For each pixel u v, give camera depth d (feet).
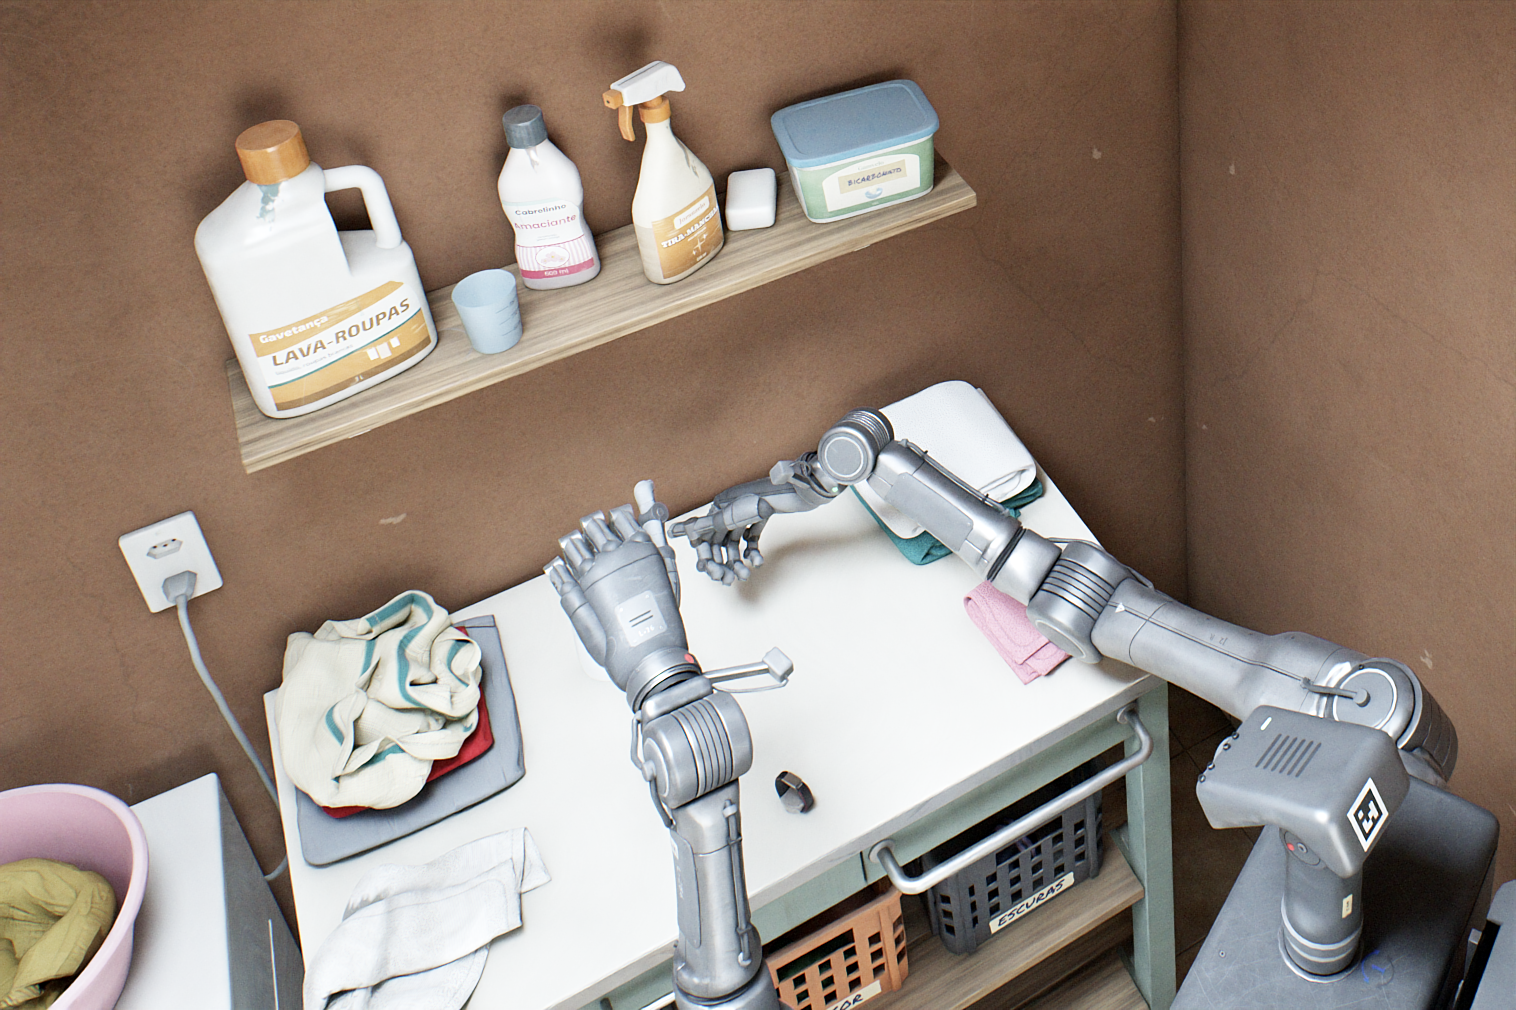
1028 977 7.779
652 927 5.547
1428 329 6.520
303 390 5.502
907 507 6.172
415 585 6.642
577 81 6.126
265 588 6.277
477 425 6.495
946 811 6.214
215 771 6.486
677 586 4.842
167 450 5.841
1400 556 7.233
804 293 7.121
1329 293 7.130
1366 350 6.990
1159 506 9.092
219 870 5.889
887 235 6.464
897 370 7.604
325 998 5.176
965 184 6.682
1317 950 4.110
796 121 6.516
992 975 6.866
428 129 5.884
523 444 6.649
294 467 6.137
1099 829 7.221
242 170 5.582
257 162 5.218
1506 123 5.715
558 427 6.708
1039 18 7.212
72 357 5.526
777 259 6.265
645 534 4.859
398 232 5.682
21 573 5.733
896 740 6.169
